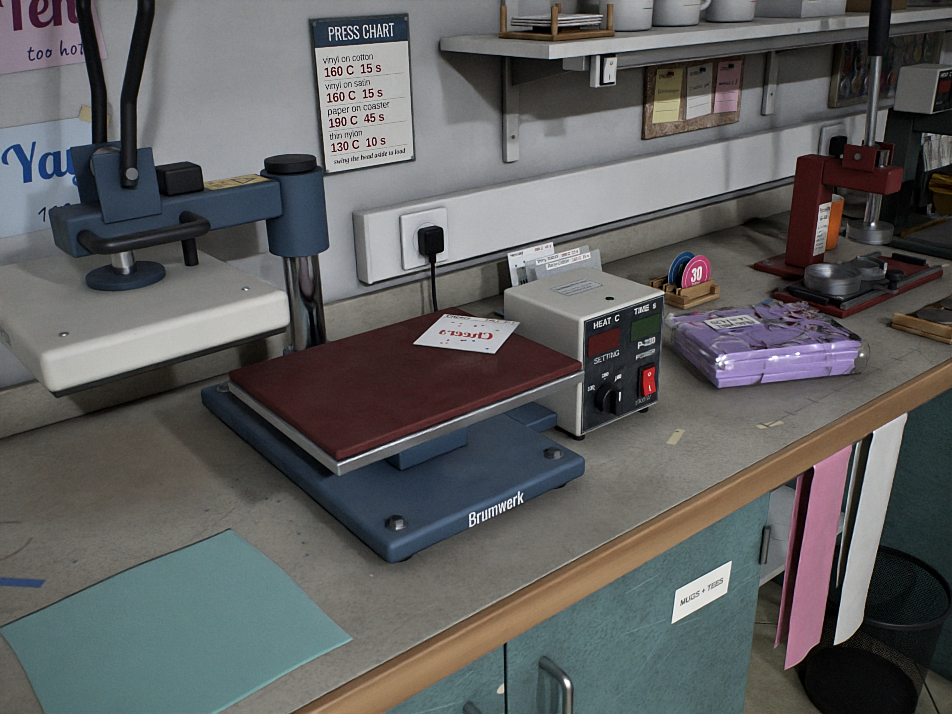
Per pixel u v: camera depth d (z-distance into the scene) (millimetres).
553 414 1045
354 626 758
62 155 1047
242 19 1130
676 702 1065
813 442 1037
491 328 1035
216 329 863
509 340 1006
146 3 796
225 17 1116
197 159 1148
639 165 1618
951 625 1857
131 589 810
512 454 952
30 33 989
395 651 729
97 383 809
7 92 994
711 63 1691
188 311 853
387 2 1248
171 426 1104
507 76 1400
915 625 1633
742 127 1825
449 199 1376
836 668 1931
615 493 939
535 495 911
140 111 1087
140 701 685
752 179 1843
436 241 1342
